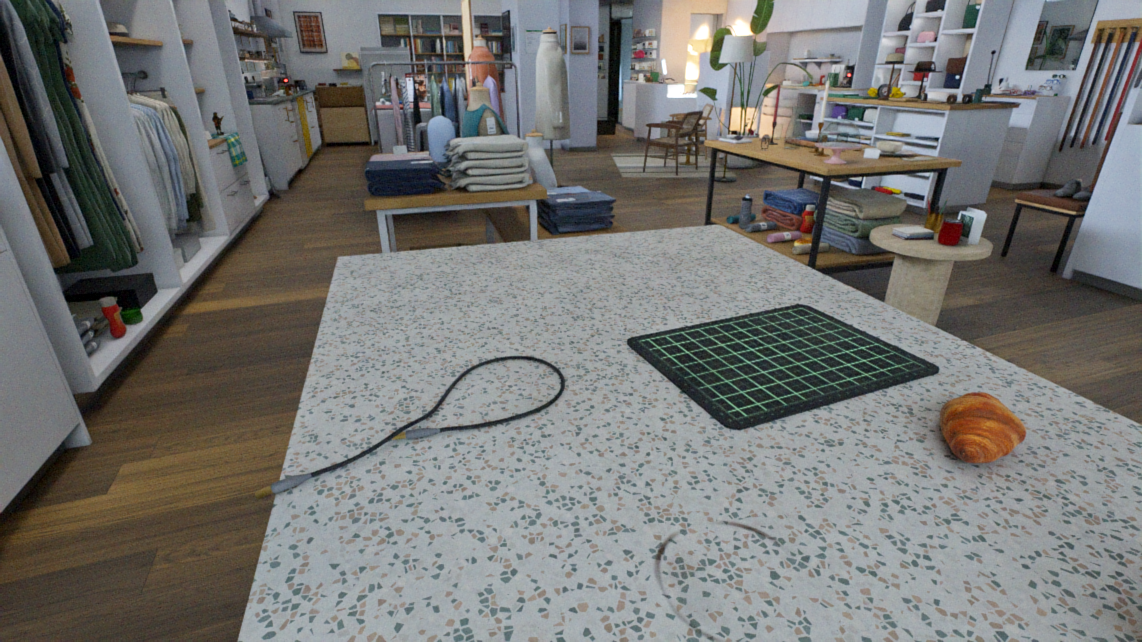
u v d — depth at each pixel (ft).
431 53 37.095
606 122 36.222
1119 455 1.686
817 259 10.714
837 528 1.429
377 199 7.498
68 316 6.924
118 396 7.805
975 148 16.224
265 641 1.159
